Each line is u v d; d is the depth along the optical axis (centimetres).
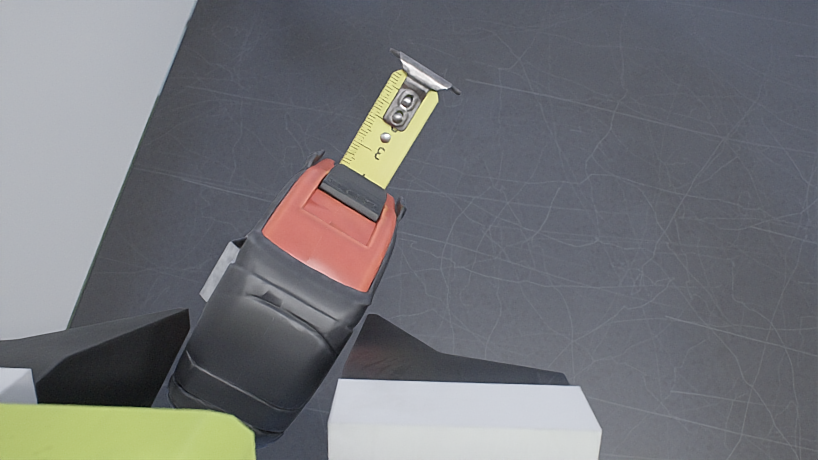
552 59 41.6
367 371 9.5
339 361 32.7
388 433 7.8
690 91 40.7
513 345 33.3
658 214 36.8
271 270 11.8
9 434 5.4
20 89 27.1
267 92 40.1
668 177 37.9
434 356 10.5
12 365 9.3
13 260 28.2
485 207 36.8
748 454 31.0
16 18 26.2
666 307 34.3
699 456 31.0
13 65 26.4
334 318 12.0
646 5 43.9
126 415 5.8
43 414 5.8
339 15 43.0
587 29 42.8
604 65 41.5
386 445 7.8
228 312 11.6
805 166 38.3
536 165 38.1
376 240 13.3
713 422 31.7
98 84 33.0
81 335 11.4
